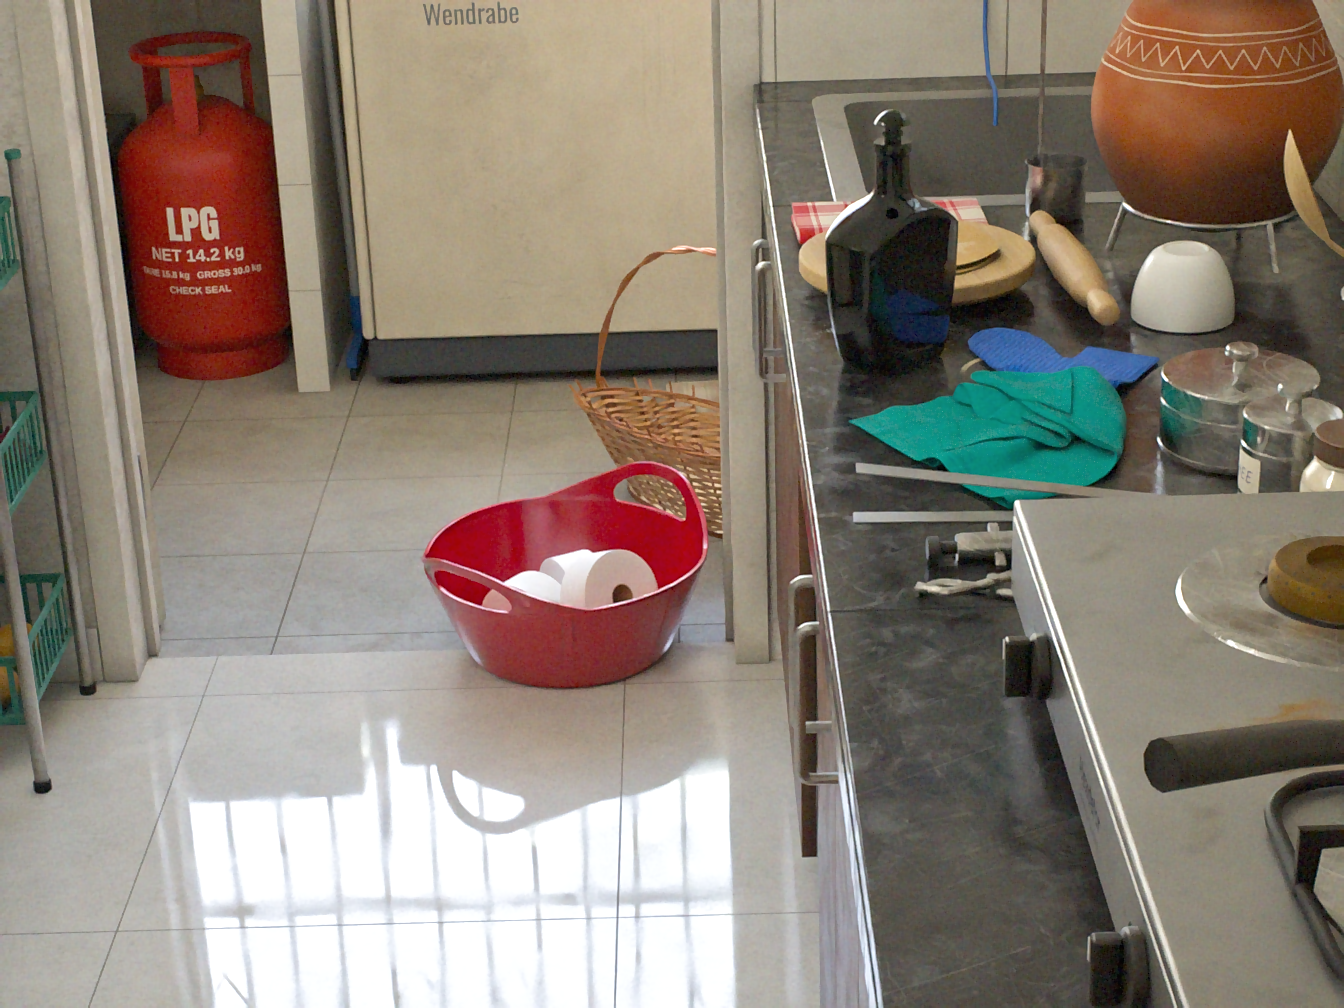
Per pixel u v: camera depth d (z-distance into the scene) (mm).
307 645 3605
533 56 4325
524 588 3437
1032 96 3067
